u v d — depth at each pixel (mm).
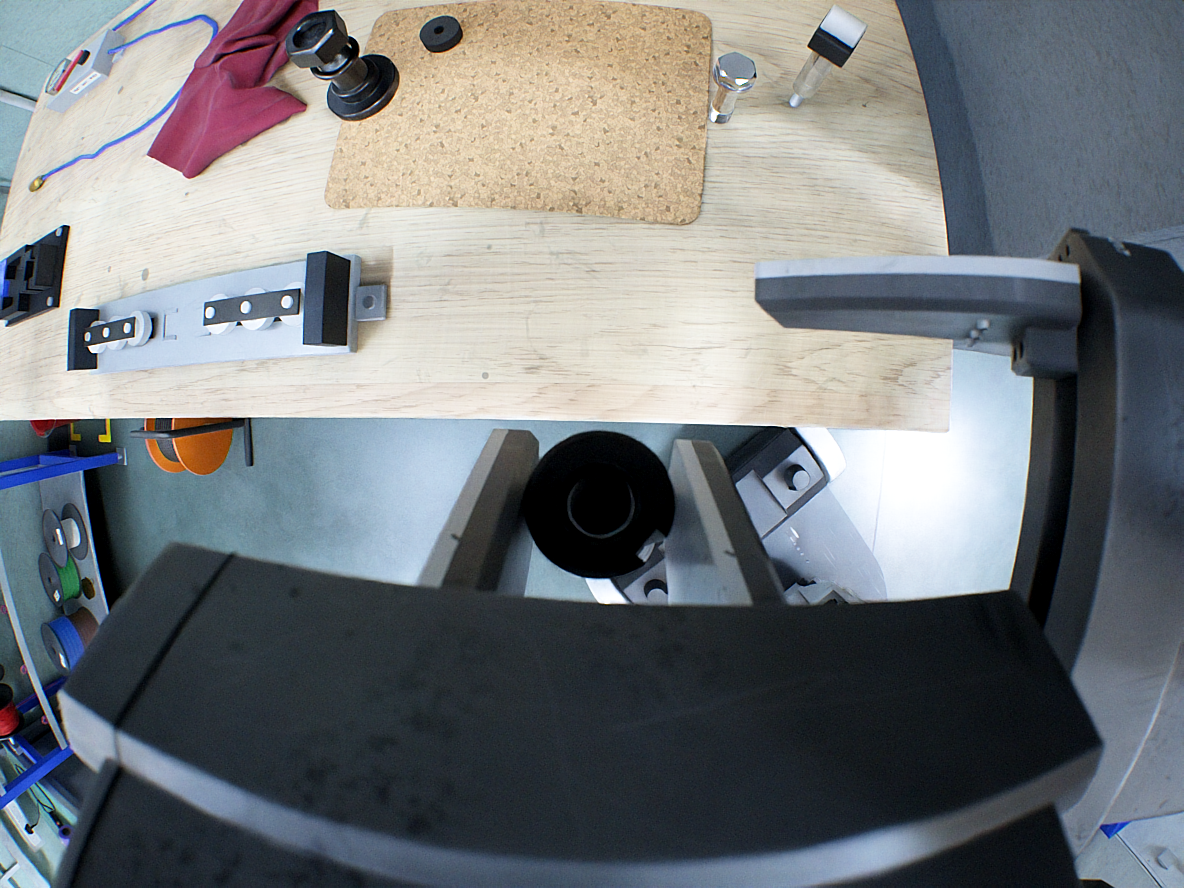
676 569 90
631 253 322
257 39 289
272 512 1271
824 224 311
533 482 84
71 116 325
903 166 299
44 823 686
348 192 323
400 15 302
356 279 328
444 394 340
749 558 65
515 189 318
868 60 288
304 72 314
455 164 317
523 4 297
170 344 337
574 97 307
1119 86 135
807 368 324
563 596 1245
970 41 289
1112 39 116
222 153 315
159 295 332
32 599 1047
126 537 1335
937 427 322
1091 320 50
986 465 1139
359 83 287
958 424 1132
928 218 303
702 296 323
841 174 305
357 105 303
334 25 220
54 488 1107
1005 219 326
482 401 339
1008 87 264
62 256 342
